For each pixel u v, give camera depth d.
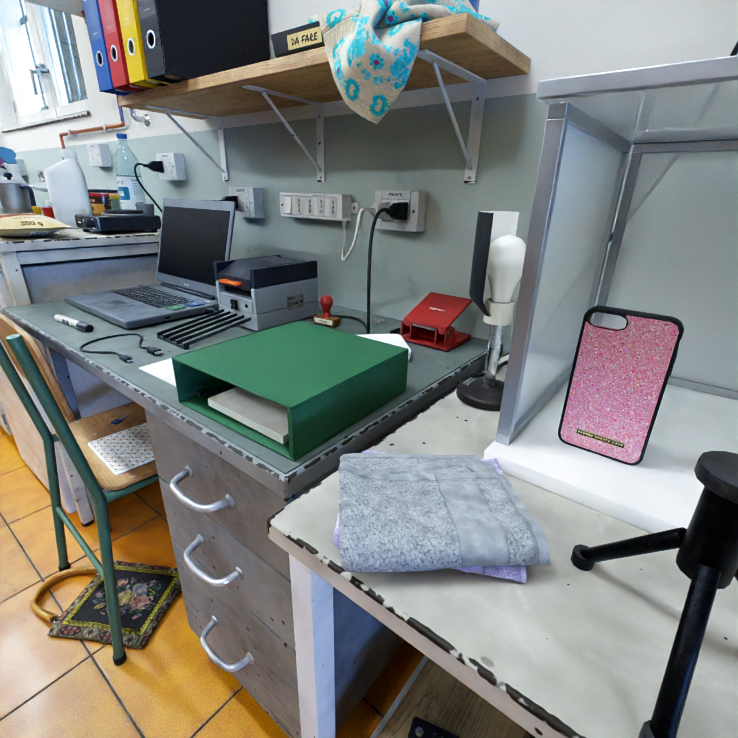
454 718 0.705
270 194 1.191
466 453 0.499
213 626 0.794
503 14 0.716
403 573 0.338
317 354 0.594
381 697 0.930
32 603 1.088
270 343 0.632
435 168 0.868
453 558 0.321
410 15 0.567
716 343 0.611
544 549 0.327
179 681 0.950
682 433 0.519
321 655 0.464
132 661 0.988
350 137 0.973
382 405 0.605
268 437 0.515
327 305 0.937
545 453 0.471
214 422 0.550
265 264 0.911
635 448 0.444
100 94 1.607
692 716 0.249
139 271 1.344
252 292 0.868
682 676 0.232
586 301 0.659
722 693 0.261
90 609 1.087
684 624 0.239
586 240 0.557
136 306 0.997
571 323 0.613
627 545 0.303
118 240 1.229
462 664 0.278
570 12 0.659
